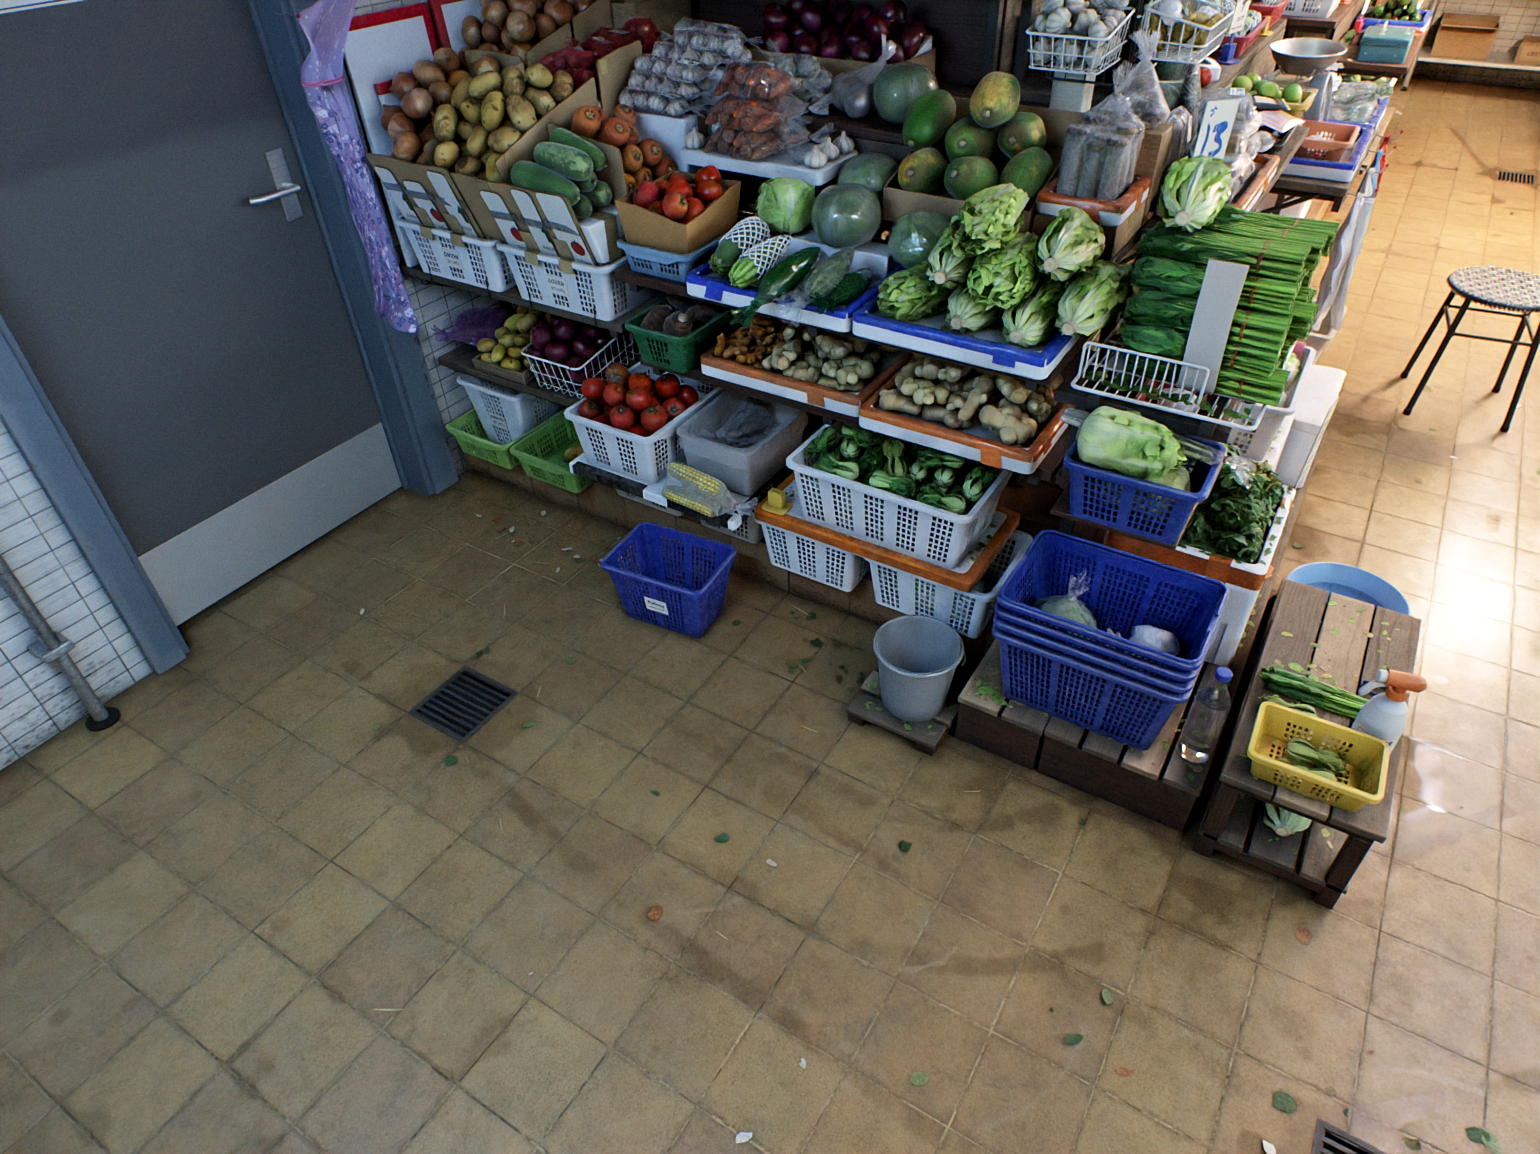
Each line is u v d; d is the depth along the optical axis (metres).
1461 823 2.173
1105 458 1.819
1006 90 2.152
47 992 1.927
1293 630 2.262
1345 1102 1.722
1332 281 2.954
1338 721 2.043
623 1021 1.860
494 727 2.450
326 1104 1.752
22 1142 1.712
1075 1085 1.753
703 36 2.576
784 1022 1.852
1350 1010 1.850
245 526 2.838
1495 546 2.942
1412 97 6.982
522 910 2.048
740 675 2.577
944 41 2.704
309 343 2.826
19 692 2.350
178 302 2.475
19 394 2.123
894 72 2.365
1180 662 1.925
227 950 1.990
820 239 2.259
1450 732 2.378
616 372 2.701
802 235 2.349
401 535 3.091
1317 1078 1.755
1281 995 1.875
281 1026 1.865
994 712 2.262
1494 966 1.912
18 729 2.376
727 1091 1.756
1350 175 2.808
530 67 2.384
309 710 2.507
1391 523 3.042
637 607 2.714
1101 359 2.216
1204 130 2.021
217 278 2.539
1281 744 1.994
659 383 2.658
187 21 2.286
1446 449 3.367
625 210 2.302
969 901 2.045
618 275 2.417
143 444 2.514
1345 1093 1.734
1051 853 2.132
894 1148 1.678
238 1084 1.782
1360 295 4.367
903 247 2.173
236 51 2.400
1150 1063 1.781
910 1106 1.731
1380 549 2.942
